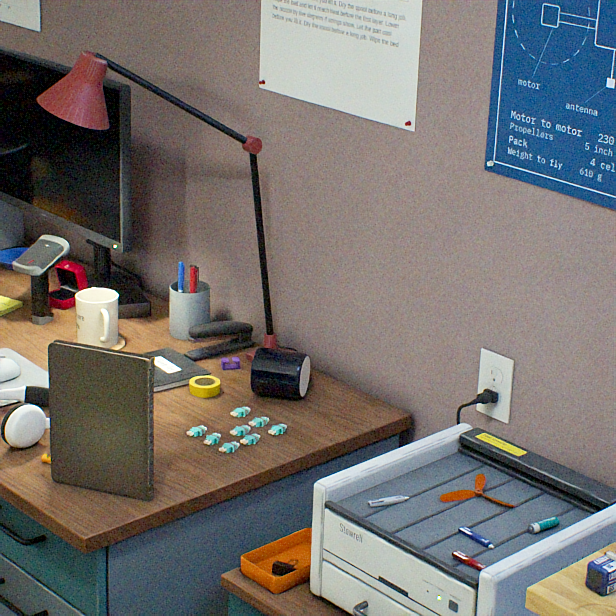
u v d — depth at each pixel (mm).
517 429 2549
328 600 2330
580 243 2366
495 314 2530
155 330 3033
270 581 2353
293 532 2591
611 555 1941
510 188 2448
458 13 2450
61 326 3035
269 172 2880
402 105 2584
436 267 2608
